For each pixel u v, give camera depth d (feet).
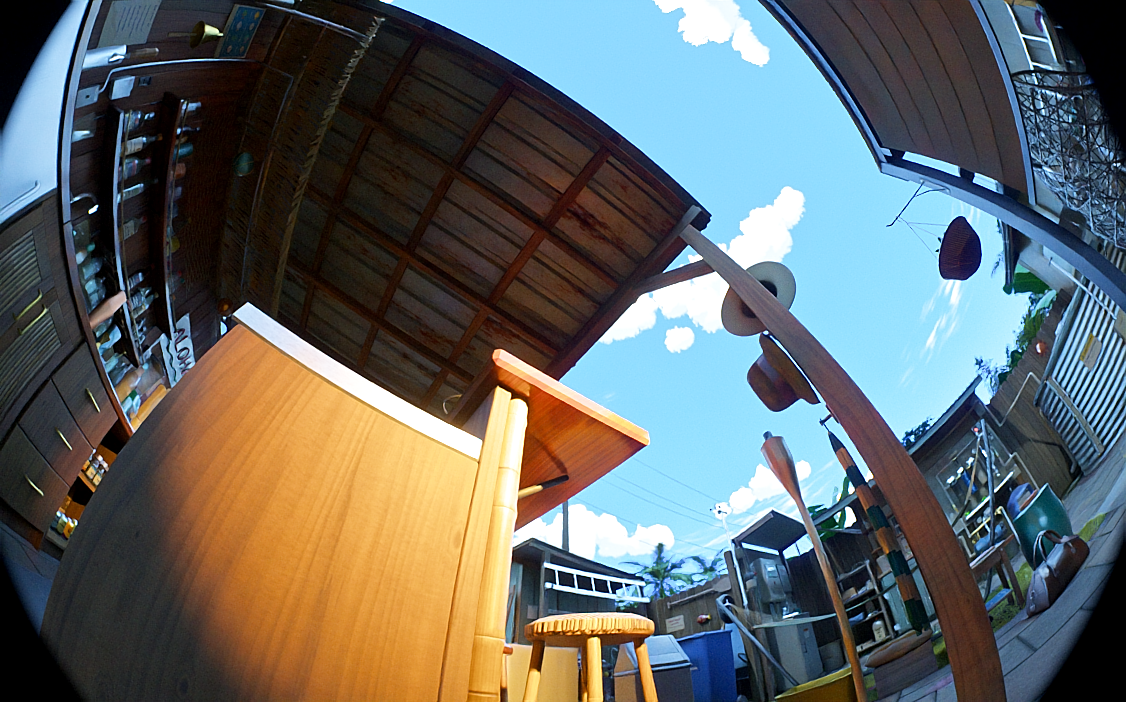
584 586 14.728
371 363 8.878
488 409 1.772
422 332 8.204
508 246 6.929
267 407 0.939
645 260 6.371
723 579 11.161
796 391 2.488
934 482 7.302
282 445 0.900
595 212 6.442
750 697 6.624
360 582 0.777
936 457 7.700
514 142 5.771
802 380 2.346
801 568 10.745
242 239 4.980
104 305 1.664
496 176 6.148
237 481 0.704
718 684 5.763
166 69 1.362
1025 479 3.281
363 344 8.641
